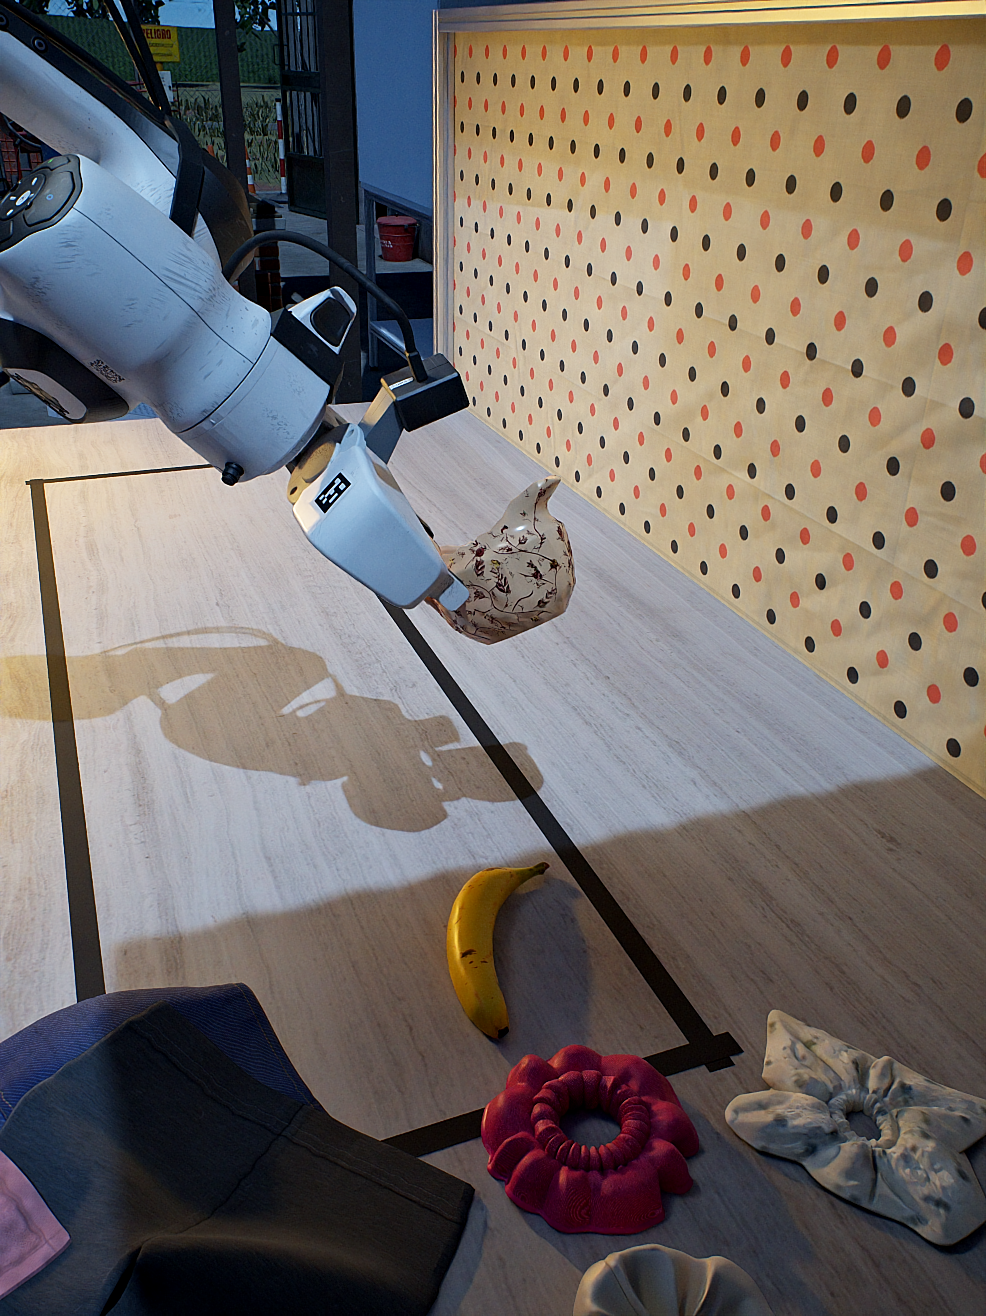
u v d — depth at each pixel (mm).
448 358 2057
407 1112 680
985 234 893
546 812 952
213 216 686
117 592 1321
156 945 802
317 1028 737
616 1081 674
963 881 885
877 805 972
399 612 1289
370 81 4677
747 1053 726
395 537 636
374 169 4808
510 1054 721
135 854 892
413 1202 622
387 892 857
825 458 1115
